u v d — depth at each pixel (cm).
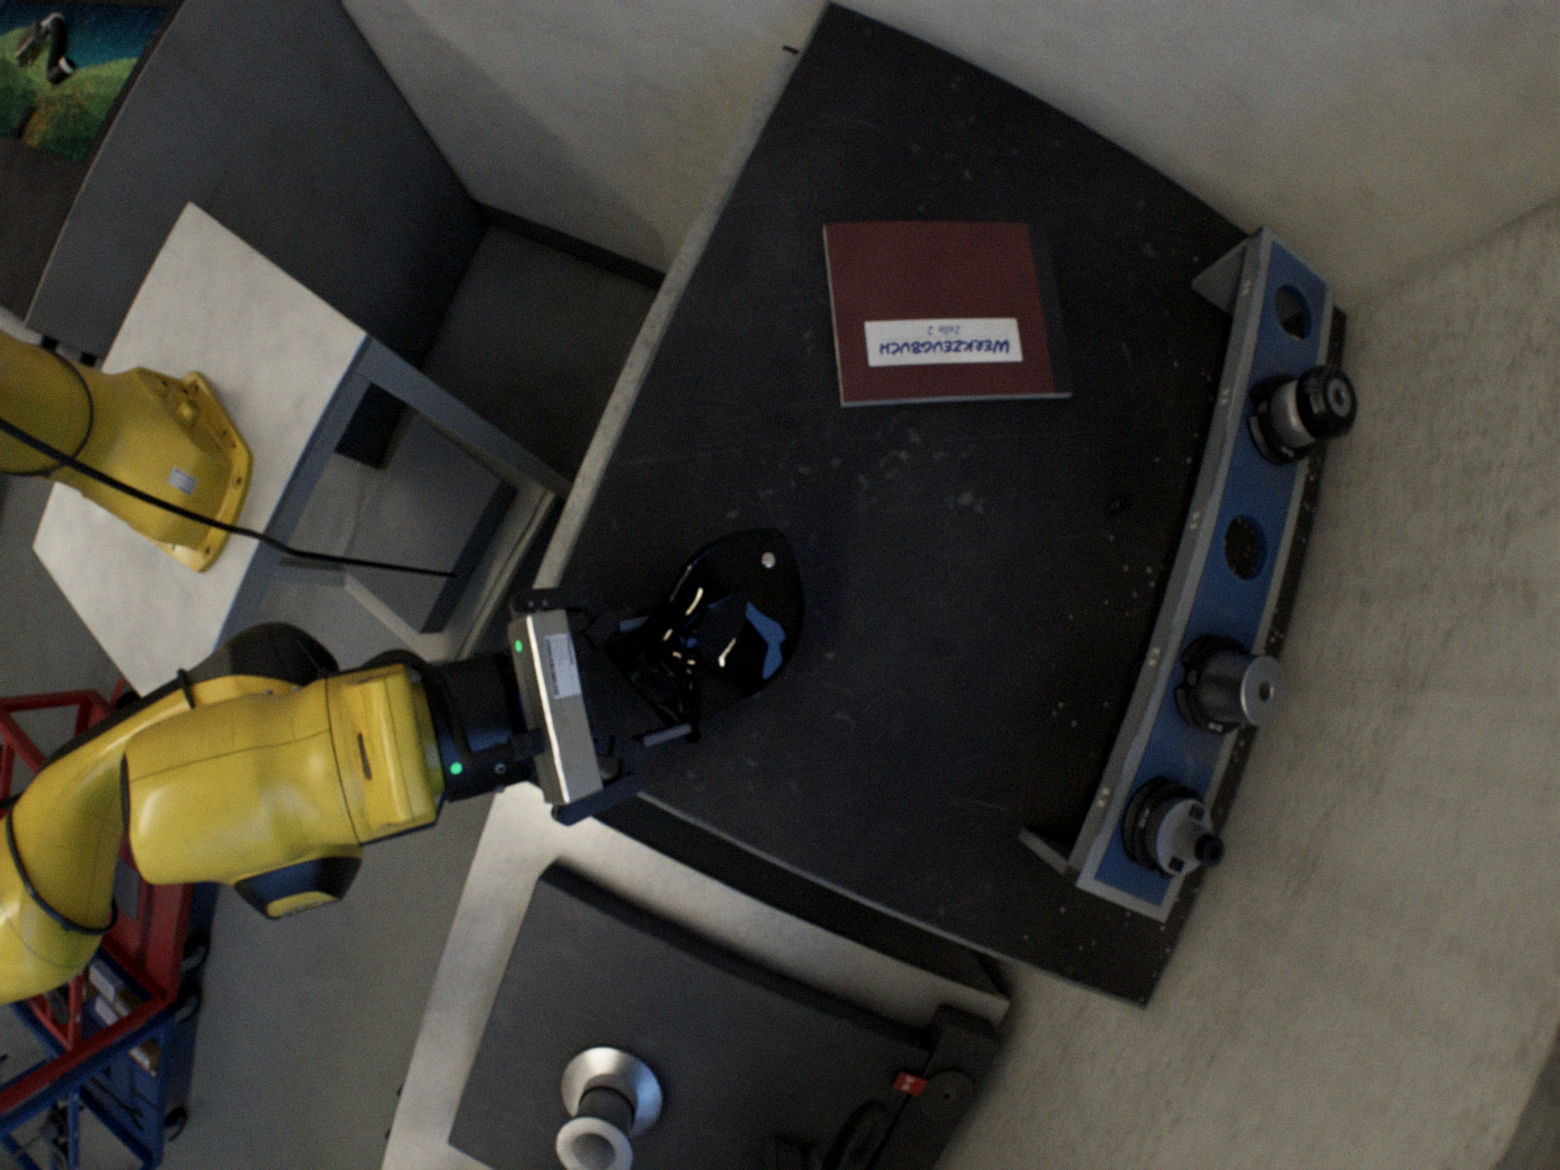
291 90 80.4
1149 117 50.9
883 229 52.4
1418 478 41.0
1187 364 53.3
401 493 120.9
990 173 53.9
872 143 53.9
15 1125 73.4
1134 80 48.1
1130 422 53.1
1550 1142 15.0
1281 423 39.1
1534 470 29.1
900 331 52.0
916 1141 65.6
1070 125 54.1
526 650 32.3
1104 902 51.7
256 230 87.5
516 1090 66.0
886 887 51.8
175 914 131.6
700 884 71.4
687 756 52.1
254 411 57.8
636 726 52.1
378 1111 147.3
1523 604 28.4
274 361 58.0
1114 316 53.4
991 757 52.1
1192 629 41.3
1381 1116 25.6
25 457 37.3
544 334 154.5
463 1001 70.8
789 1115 66.0
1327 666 46.7
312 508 153.0
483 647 151.9
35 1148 143.7
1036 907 51.7
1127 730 42.4
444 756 32.6
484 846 71.5
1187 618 41.4
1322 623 48.9
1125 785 41.0
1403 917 30.8
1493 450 33.3
